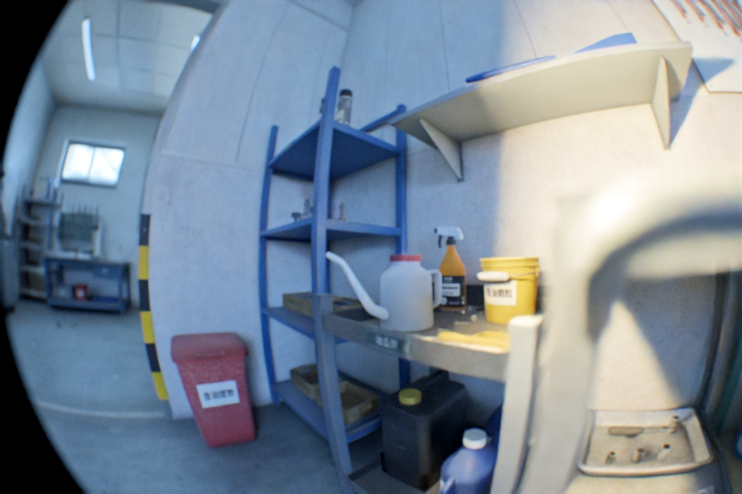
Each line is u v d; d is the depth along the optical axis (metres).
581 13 0.607
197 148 0.879
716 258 0.077
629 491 0.195
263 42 1.091
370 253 1.211
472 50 0.919
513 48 0.801
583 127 0.656
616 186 0.121
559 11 0.663
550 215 0.723
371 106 1.305
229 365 0.704
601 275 0.073
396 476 0.546
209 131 0.920
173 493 0.225
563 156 0.700
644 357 0.493
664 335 0.464
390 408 0.580
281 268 1.226
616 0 0.498
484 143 0.877
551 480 0.113
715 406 0.271
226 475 0.445
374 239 1.199
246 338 1.023
